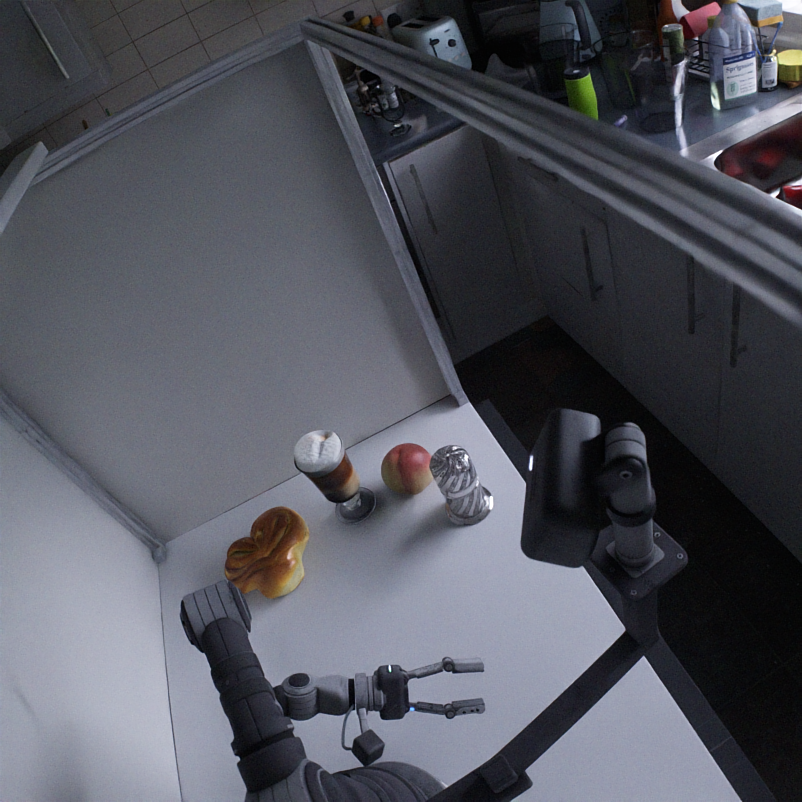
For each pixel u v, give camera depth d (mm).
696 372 1381
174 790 712
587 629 715
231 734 763
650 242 1294
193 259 780
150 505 994
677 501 1636
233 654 504
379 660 777
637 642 550
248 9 1863
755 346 1111
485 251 2025
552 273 1946
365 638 806
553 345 2229
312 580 900
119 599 850
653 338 1507
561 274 1878
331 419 1020
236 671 493
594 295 1642
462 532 874
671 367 1490
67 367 802
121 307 782
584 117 238
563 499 360
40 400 815
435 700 715
